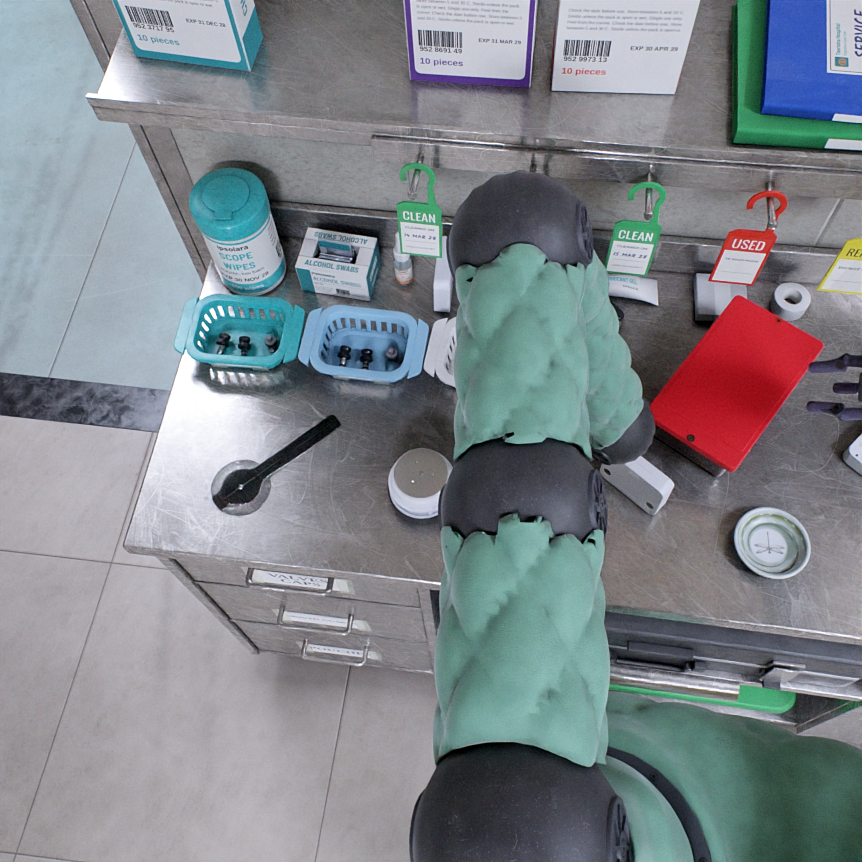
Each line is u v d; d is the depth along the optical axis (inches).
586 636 19.72
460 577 20.16
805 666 52.93
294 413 50.59
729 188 34.77
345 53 36.96
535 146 34.51
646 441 35.43
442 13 33.25
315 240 53.05
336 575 46.89
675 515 47.21
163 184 54.08
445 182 50.68
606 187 49.32
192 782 73.67
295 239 56.09
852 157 33.09
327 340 52.70
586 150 34.34
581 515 20.58
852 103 33.06
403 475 45.68
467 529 20.80
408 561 46.49
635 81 34.97
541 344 21.82
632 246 37.05
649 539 46.65
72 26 113.78
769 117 33.66
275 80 36.39
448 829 17.94
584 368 22.51
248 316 52.92
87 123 106.52
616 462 35.90
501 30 33.59
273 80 36.39
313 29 37.62
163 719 75.94
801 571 45.69
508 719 18.65
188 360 52.35
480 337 22.44
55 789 73.83
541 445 21.05
